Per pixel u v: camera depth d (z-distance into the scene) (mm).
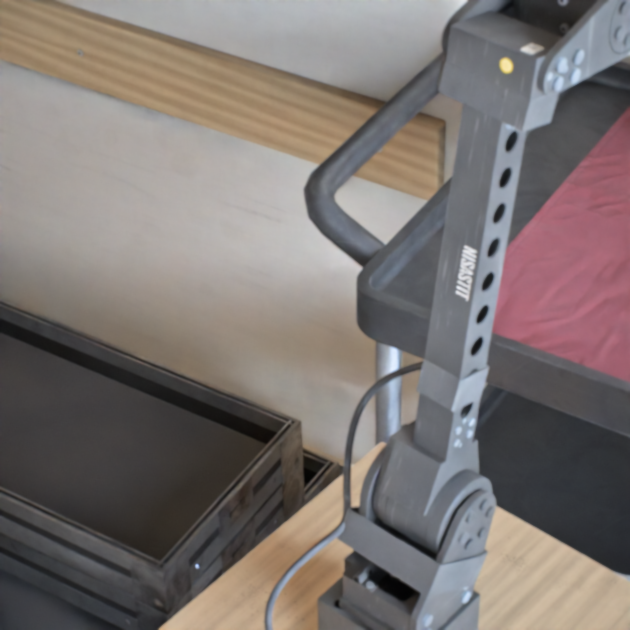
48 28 2236
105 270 2500
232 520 2043
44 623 2128
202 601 1409
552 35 1094
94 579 2021
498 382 1461
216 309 2412
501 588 1414
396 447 1256
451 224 1153
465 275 1162
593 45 1095
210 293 2399
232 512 2030
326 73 2048
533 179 1660
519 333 1477
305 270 2266
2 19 2275
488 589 1413
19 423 2201
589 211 1615
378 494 1275
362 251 1544
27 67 2303
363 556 1307
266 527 2139
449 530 1247
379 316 1494
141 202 2368
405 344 1496
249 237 2289
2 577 2189
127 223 2411
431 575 1250
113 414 2211
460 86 1103
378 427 1610
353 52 2006
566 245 1575
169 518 2063
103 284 2521
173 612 1986
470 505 1246
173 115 2201
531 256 1563
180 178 2296
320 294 2277
